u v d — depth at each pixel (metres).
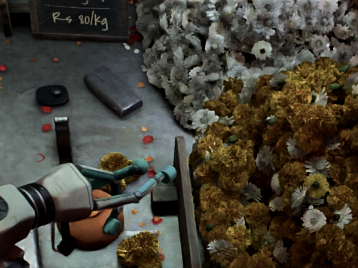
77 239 1.234
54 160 1.335
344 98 1.233
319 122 1.097
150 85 1.472
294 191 1.102
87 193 0.952
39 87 1.406
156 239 1.235
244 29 1.303
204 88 1.371
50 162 1.331
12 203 0.880
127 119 1.416
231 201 1.205
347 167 1.130
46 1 1.425
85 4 1.442
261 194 1.283
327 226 1.060
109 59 1.488
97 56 1.486
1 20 1.489
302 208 1.136
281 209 1.182
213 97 1.351
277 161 1.176
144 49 1.520
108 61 1.485
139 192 1.030
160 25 1.448
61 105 1.404
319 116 1.096
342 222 1.082
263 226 1.203
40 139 1.354
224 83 1.358
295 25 1.323
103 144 1.374
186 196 1.205
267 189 1.291
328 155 1.133
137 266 1.240
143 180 1.348
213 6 1.378
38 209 0.909
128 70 1.482
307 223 1.063
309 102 1.208
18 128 1.357
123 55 1.501
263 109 1.245
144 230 1.240
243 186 1.203
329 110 1.101
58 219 0.948
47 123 1.376
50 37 1.480
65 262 1.232
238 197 1.214
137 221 1.300
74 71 1.454
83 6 1.444
